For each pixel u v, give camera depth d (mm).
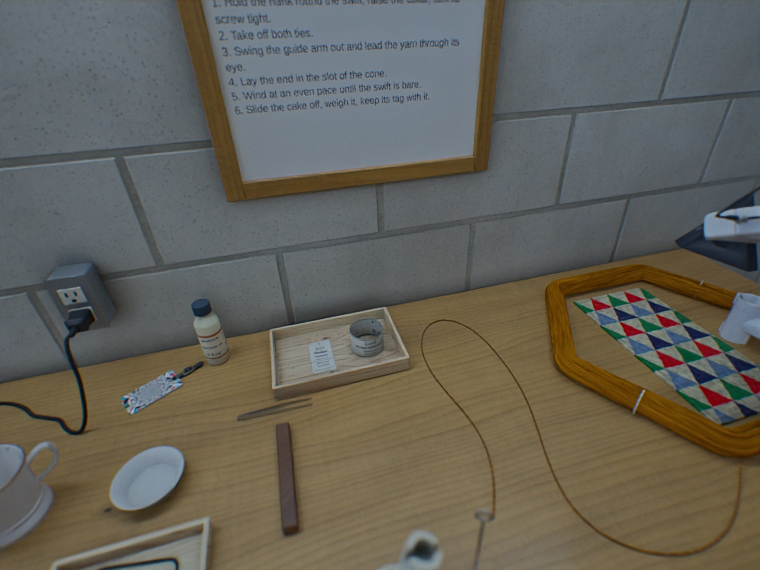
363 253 815
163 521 518
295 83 615
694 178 973
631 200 953
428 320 852
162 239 689
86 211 633
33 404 686
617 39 741
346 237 789
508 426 625
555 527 500
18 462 530
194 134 623
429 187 784
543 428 620
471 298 915
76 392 707
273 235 742
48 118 562
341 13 587
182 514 525
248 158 650
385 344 786
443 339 800
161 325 767
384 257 834
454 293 933
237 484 557
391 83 655
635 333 794
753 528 493
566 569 461
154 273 715
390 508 524
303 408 664
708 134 917
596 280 909
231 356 774
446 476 559
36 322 698
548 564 466
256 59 585
